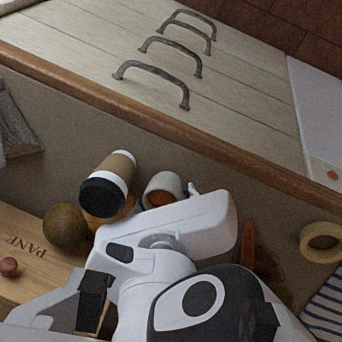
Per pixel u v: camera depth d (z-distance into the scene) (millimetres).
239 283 291
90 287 133
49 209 617
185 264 399
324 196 531
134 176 582
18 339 92
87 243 663
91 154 575
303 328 330
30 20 663
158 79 672
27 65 509
